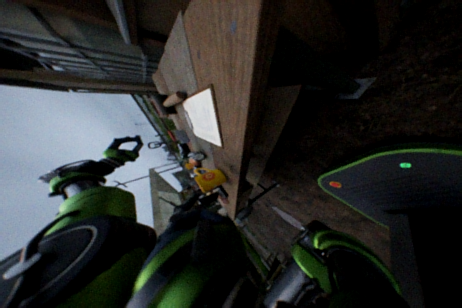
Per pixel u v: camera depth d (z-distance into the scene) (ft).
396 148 1.141
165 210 12.187
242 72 0.344
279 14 0.258
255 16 0.243
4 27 0.881
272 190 4.748
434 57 1.070
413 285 0.769
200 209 0.450
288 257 7.604
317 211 3.296
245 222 13.928
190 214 0.414
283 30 0.365
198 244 0.230
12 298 0.210
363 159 1.339
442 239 0.887
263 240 11.039
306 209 3.642
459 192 0.947
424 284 0.743
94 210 0.452
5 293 0.225
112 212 0.467
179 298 0.174
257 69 0.321
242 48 0.304
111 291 0.257
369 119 1.592
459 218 0.939
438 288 0.700
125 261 0.323
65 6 0.745
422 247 0.915
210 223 0.301
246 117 0.439
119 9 0.647
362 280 0.306
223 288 0.179
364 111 1.592
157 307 0.171
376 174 1.312
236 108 0.456
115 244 0.327
